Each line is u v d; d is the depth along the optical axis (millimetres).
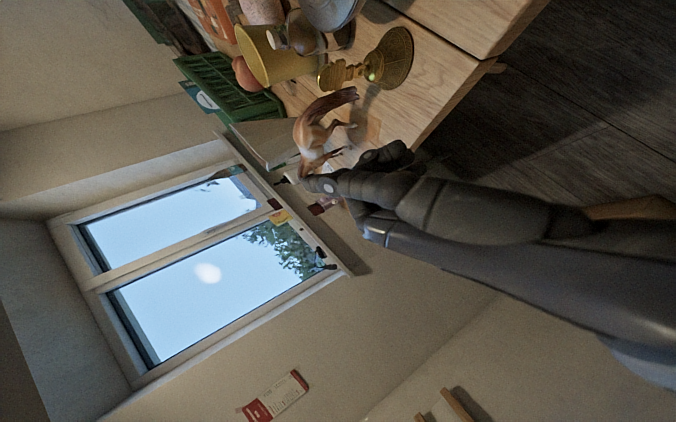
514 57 484
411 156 103
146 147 779
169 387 504
